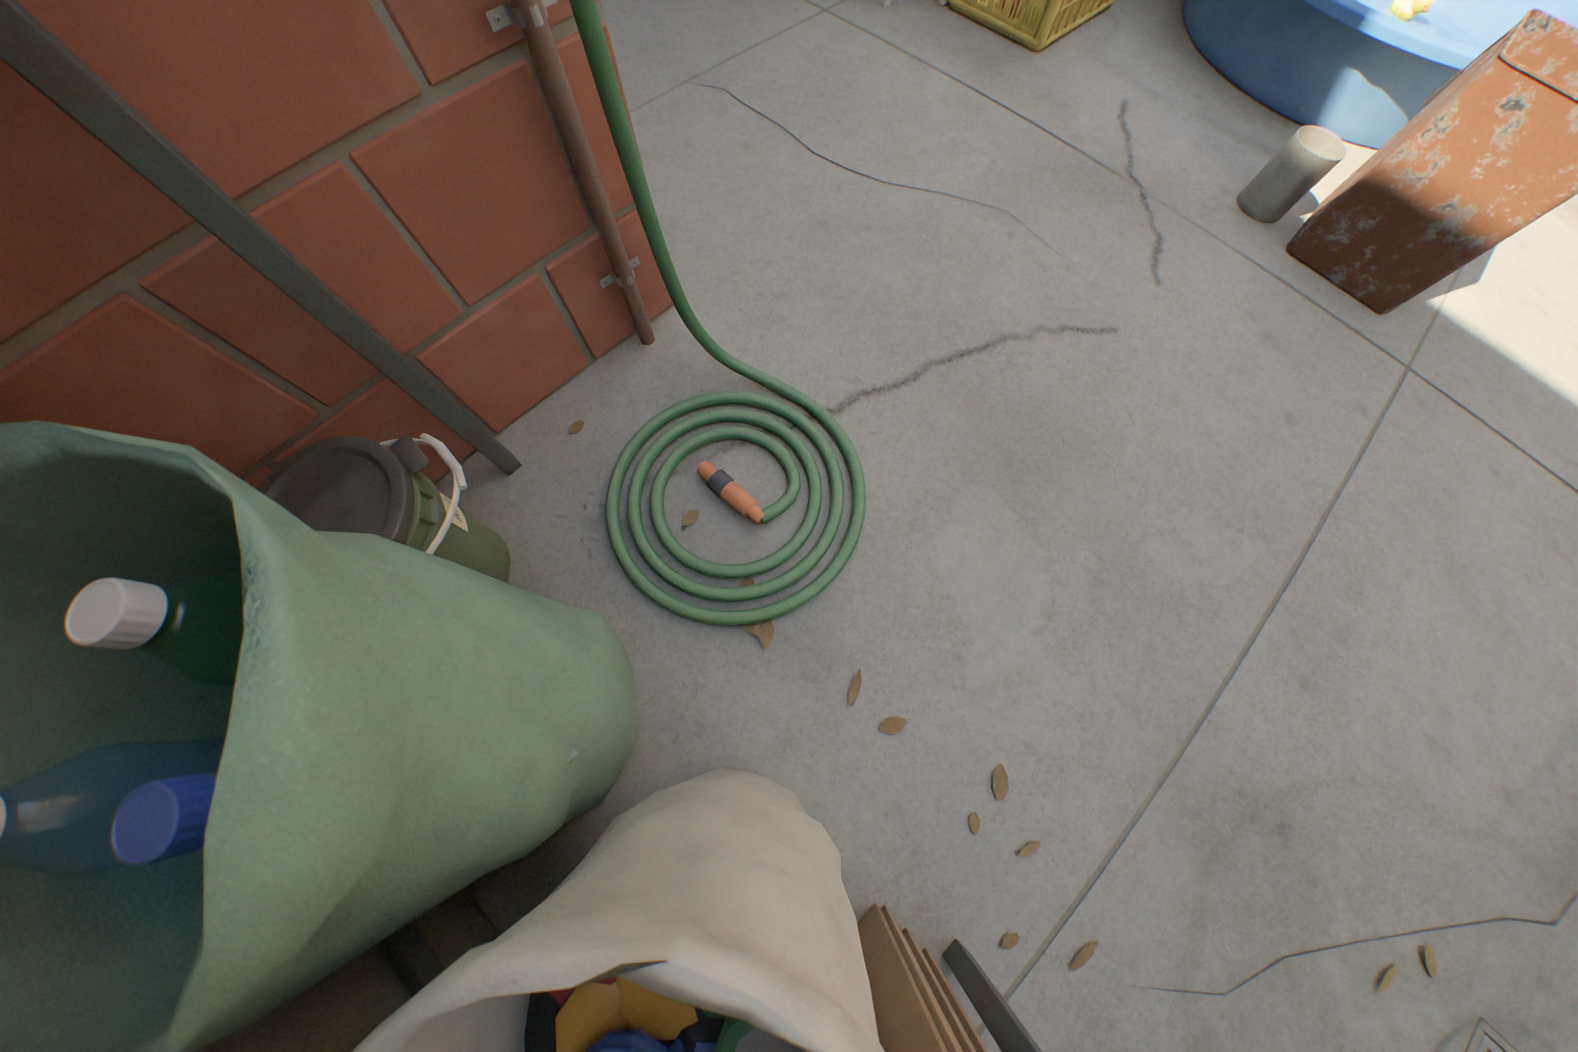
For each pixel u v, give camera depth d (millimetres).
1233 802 575
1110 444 736
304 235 390
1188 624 647
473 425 596
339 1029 336
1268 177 851
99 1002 186
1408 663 629
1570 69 617
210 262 356
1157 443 738
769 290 825
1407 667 627
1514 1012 493
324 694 164
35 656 227
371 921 219
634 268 691
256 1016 180
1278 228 900
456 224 479
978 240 870
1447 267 724
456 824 260
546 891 543
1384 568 674
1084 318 815
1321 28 873
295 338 439
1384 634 642
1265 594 662
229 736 133
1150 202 915
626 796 578
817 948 237
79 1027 173
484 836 283
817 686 622
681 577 647
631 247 660
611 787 540
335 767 162
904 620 650
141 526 224
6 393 314
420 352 551
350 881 170
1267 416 757
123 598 183
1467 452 741
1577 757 586
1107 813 573
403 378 484
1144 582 666
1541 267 889
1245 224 901
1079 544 684
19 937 192
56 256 294
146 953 218
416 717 222
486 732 276
